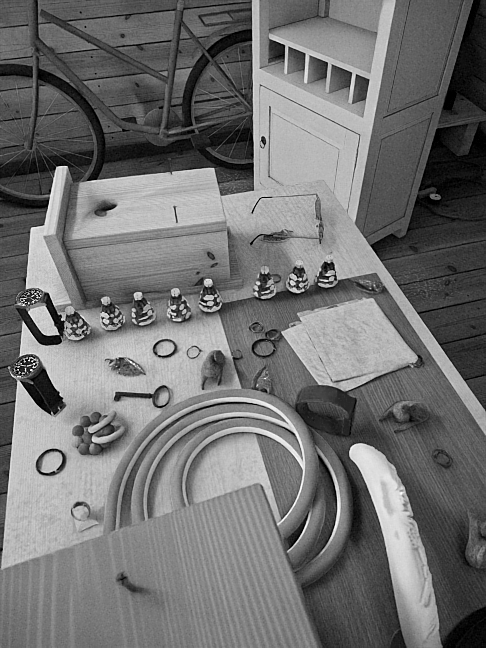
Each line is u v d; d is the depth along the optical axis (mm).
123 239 658
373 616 453
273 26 1627
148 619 277
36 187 2218
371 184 1544
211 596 284
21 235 1968
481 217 1949
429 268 1763
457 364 1461
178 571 294
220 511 318
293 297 748
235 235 862
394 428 588
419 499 527
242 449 575
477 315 1597
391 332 683
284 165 1799
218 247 696
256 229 873
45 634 273
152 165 2326
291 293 755
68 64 2013
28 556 499
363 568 482
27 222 2030
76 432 579
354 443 576
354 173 1512
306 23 1656
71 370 664
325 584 473
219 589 287
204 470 558
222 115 2342
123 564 298
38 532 515
